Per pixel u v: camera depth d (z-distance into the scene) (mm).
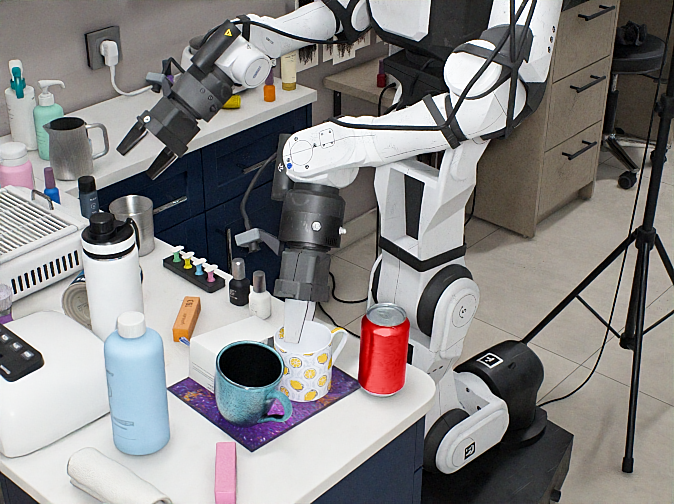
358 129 1394
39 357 1350
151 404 1301
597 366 2786
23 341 1380
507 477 2159
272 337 1457
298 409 1416
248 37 1850
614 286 3142
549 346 2868
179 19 2521
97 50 2337
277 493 1275
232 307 1643
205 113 1784
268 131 2408
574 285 3148
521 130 3250
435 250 1828
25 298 1666
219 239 2405
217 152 2303
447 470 2066
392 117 1394
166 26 2498
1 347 1375
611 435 2537
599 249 3340
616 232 3440
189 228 2317
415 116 1371
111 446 1351
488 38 1333
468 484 2141
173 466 1318
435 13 1555
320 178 1426
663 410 2621
